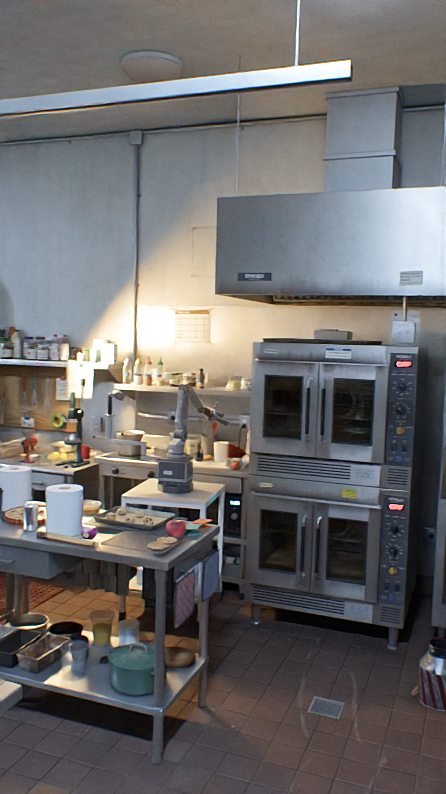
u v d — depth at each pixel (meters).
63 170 5.669
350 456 3.940
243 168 5.129
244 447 5.233
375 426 3.876
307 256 3.751
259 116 4.959
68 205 5.678
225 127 5.136
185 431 4.423
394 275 3.597
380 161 4.372
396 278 3.595
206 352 5.347
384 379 3.838
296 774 2.862
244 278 3.887
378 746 3.074
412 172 4.711
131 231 5.494
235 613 4.502
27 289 5.883
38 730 3.125
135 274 5.482
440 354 4.739
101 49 3.859
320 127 4.906
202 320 5.335
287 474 4.130
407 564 3.980
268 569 4.169
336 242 3.690
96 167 5.560
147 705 2.906
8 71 4.228
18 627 3.628
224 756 2.973
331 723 3.250
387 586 3.962
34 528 3.131
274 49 3.794
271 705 3.392
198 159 5.248
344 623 4.391
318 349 4.004
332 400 3.951
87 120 5.166
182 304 5.388
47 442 5.934
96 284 5.644
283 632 4.232
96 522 3.308
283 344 4.075
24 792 2.705
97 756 2.946
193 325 5.365
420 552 4.890
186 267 5.352
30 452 5.592
